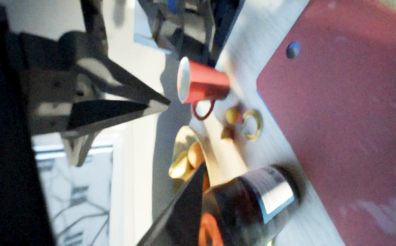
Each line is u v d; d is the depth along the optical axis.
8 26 0.053
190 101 0.276
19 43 0.051
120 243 0.448
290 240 0.194
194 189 0.080
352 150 0.133
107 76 0.072
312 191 0.170
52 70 0.055
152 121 0.603
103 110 0.093
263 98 0.227
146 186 0.465
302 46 0.174
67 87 0.063
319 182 0.158
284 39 0.195
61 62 0.059
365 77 0.125
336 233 0.148
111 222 0.463
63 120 0.072
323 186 0.154
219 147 0.352
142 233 0.398
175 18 0.373
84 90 0.204
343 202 0.139
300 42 0.176
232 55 0.307
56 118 0.069
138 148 0.516
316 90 0.161
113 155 0.570
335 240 0.149
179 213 0.061
